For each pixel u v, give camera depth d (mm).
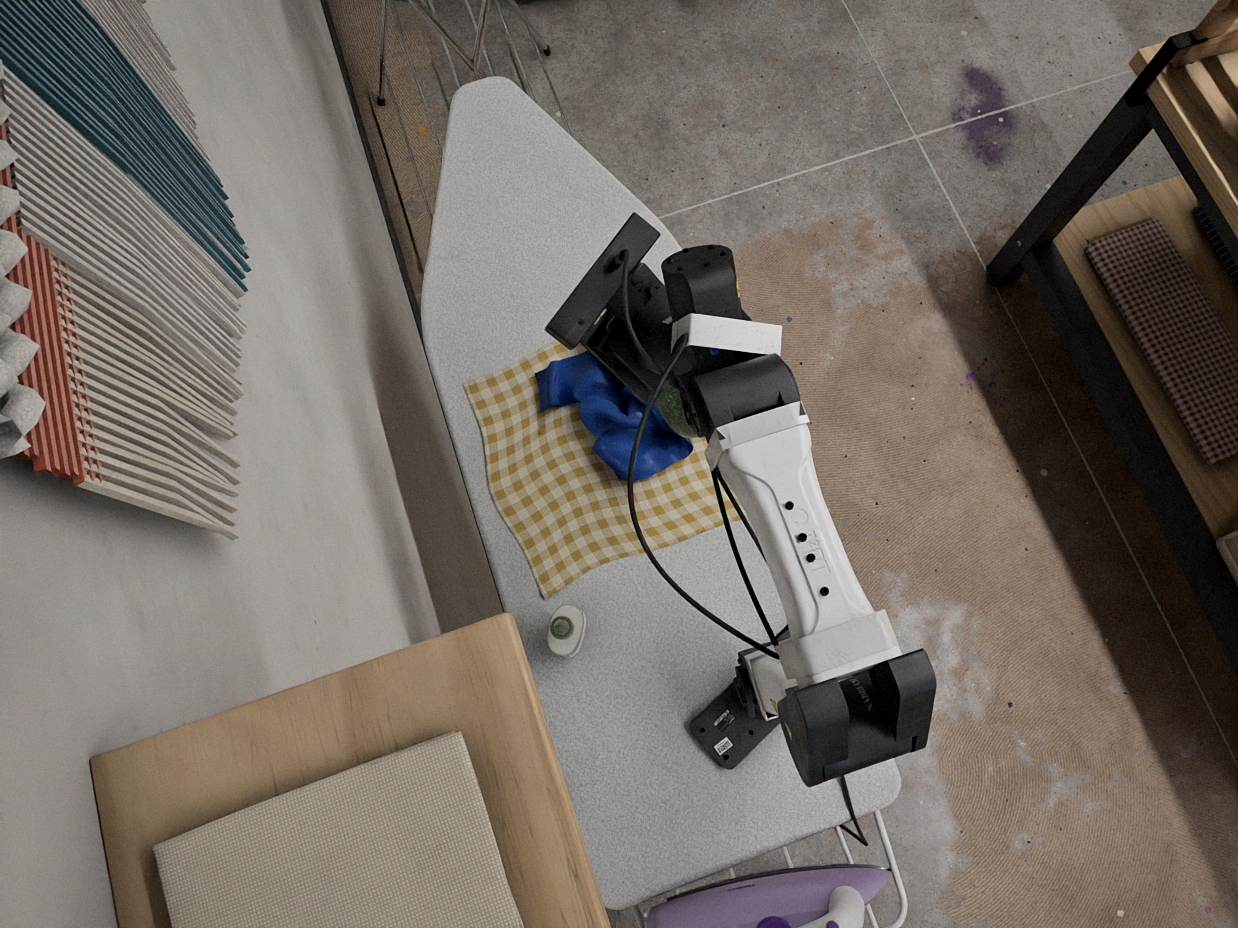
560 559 1006
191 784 358
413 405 1528
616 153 2180
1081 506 1908
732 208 2131
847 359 2014
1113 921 1669
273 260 930
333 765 360
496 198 1144
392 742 362
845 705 514
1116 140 1503
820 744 532
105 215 494
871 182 2148
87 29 545
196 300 599
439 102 2232
